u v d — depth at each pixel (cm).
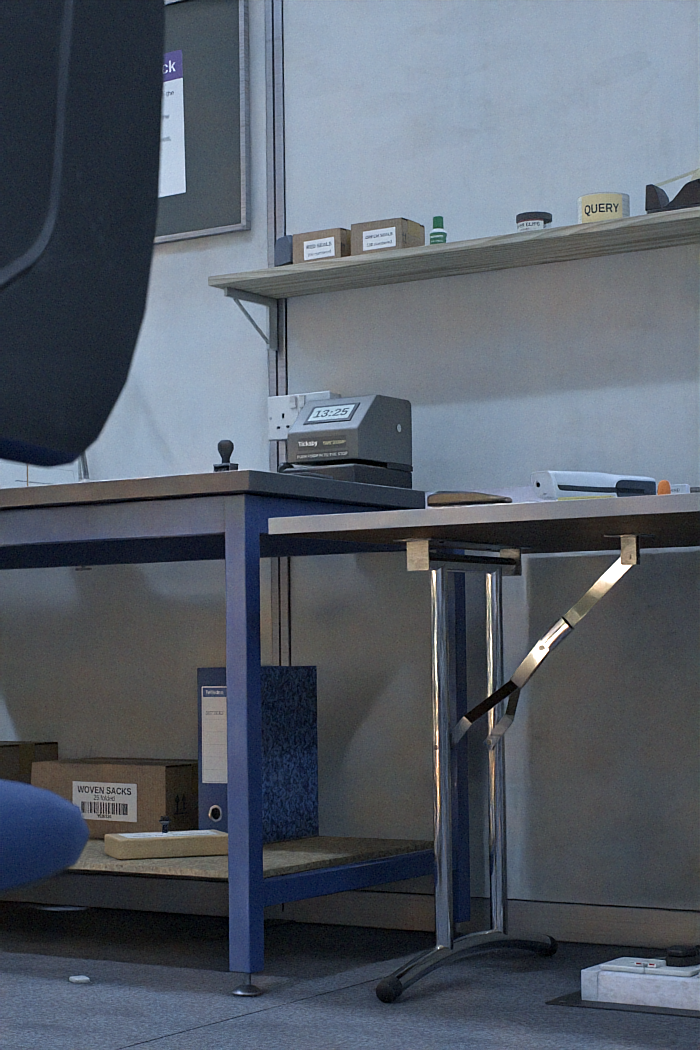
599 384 358.0
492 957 340.7
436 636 313.4
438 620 313.4
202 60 407.3
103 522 323.7
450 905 311.5
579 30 362.8
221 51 404.8
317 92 393.7
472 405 372.1
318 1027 278.6
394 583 379.9
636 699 351.8
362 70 388.2
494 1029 275.3
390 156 383.9
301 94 395.8
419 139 380.5
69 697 422.6
